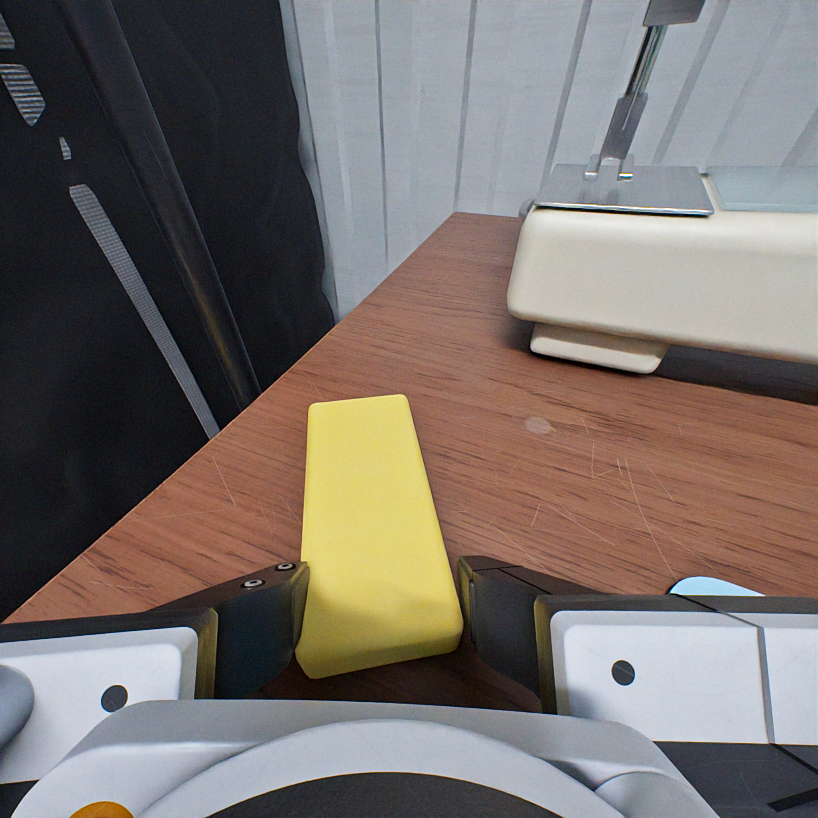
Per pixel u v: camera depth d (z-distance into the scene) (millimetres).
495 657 97
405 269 352
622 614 54
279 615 98
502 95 403
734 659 51
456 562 146
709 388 220
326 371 238
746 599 60
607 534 155
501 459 183
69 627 55
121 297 325
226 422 472
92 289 305
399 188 496
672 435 194
